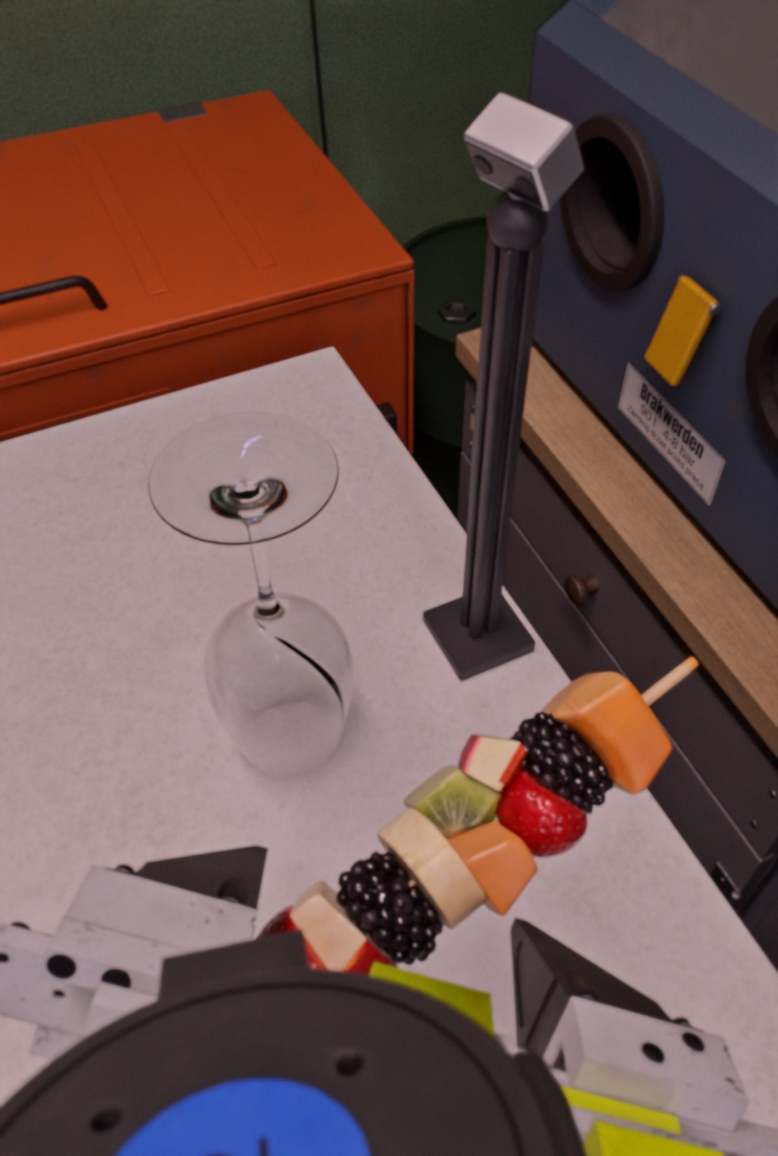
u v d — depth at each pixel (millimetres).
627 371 908
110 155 1194
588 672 1096
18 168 1173
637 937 541
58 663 663
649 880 562
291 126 1245
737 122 712
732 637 820
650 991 522
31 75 1281
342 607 695
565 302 973
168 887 232
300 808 592
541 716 299
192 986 112
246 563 722
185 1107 95
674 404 856
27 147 1208
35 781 604
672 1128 223
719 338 770
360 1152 88
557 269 967
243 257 1044
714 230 734
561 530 1040
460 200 1712
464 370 1455
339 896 290
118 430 820
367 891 286
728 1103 227
